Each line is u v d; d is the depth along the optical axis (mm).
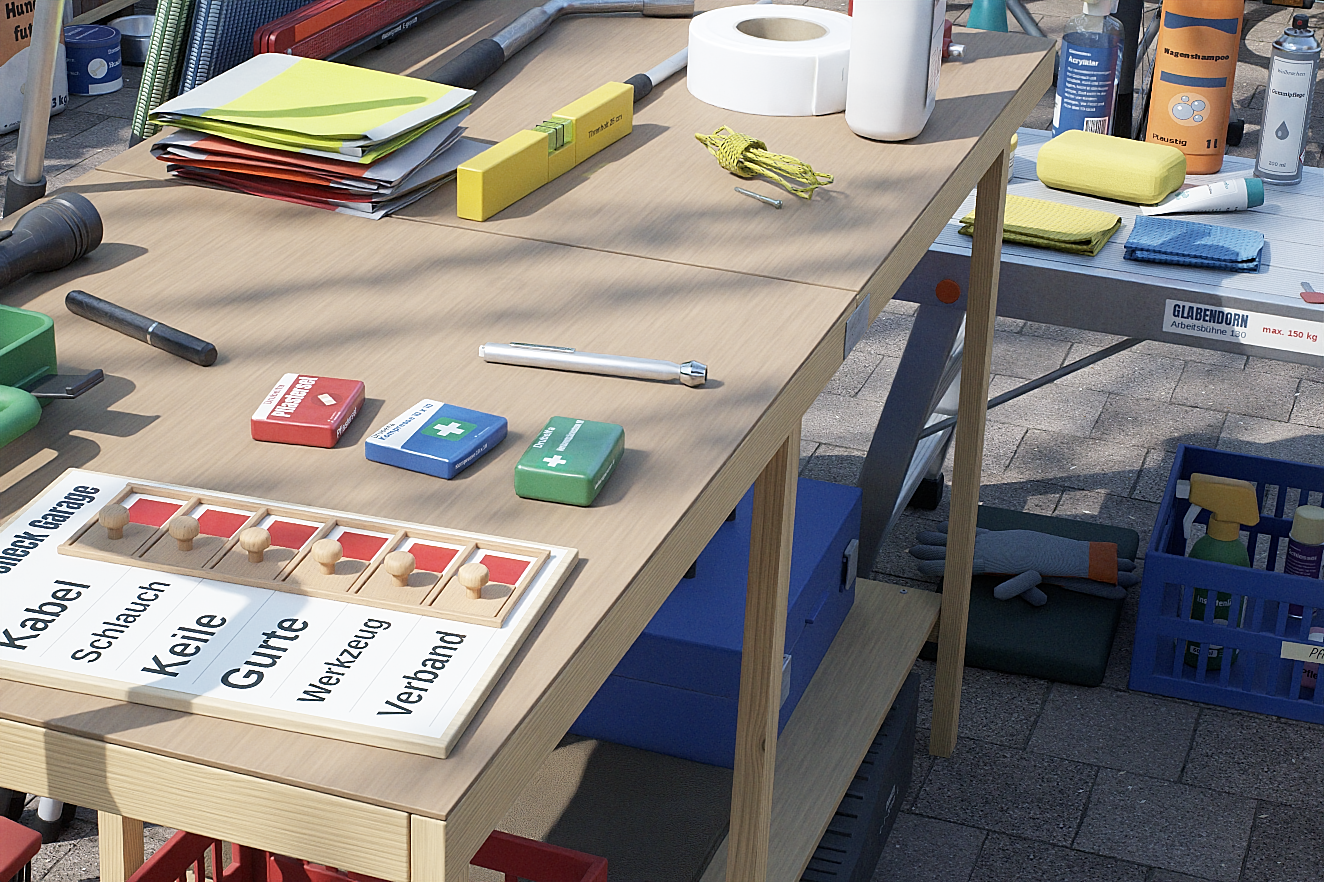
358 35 2144
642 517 1393
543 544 1341
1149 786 2571
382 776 1144
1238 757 2629
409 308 1660
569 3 2314
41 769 1188
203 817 1166
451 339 1615
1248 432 3388
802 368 1607
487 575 1270
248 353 1582
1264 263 2549
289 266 1722
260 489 1407
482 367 1575
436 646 1237
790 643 2270
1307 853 2471
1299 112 2741
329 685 1199
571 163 1929
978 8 2795
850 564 2435
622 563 1342
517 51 2201
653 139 2007
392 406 1516
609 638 1307
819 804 2194
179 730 1173
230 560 1303
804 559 2334
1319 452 3338
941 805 2524
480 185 1804
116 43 4553
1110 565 2867
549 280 1716
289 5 2159
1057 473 3247
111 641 1229
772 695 1790
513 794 1202
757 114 2076
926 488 3120
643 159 1960
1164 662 2792
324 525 1342
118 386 1528
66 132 4358
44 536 1327
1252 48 5137
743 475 1511
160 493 1373
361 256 1745
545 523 1382
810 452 3277
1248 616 2897
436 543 1337
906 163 1976
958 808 2520
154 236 1765
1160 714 2704
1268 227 2648
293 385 1500
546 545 1340
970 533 2487
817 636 2381
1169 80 2762
